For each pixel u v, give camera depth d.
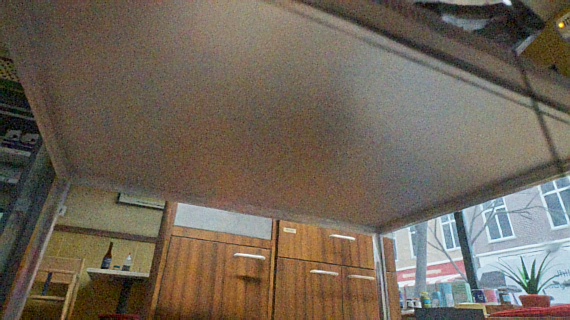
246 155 0.997
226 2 0.530
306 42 0.596
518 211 12.432
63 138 0.955
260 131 0.872
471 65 0.614
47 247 2.831
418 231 6.208
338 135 0.872
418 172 1.047
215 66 0.662
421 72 0.651
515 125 0.795
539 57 2.753
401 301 3.358
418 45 0.574
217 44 0.610
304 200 1.319
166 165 1.086
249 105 0.773
